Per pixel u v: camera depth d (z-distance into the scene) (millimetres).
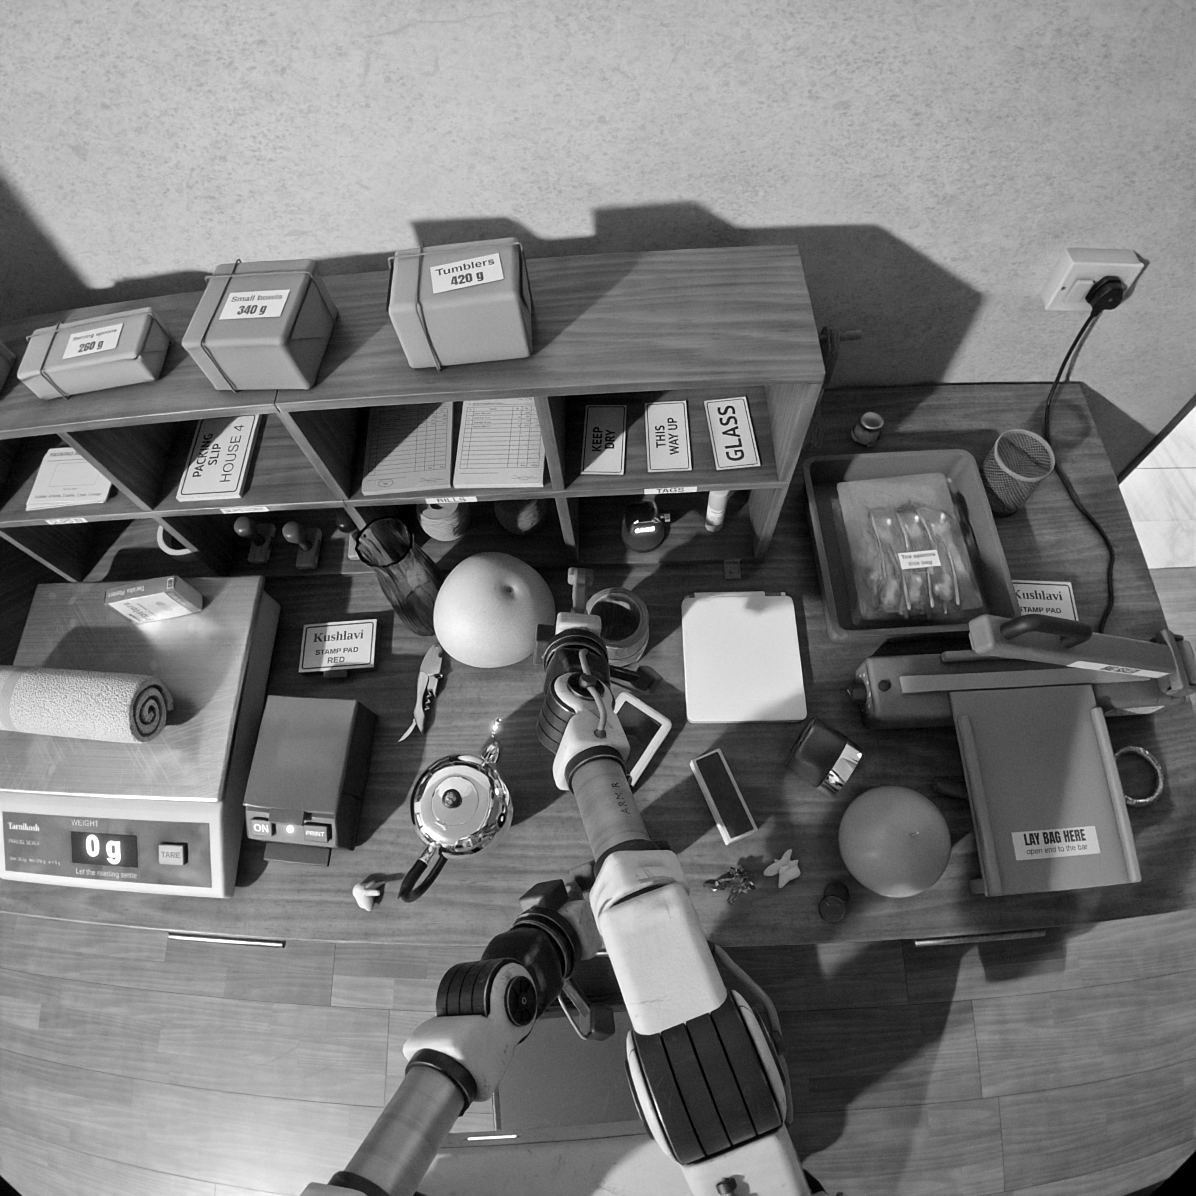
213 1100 1374
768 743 880
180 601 878
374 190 806
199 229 841
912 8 614
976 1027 1337
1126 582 931
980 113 708
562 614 762
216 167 766
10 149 712
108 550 1064
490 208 833
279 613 991
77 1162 1311
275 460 871
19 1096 1374
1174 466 1852
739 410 848
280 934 823
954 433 1054
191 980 1484
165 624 909
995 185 787
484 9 627
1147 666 741
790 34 646
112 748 841
